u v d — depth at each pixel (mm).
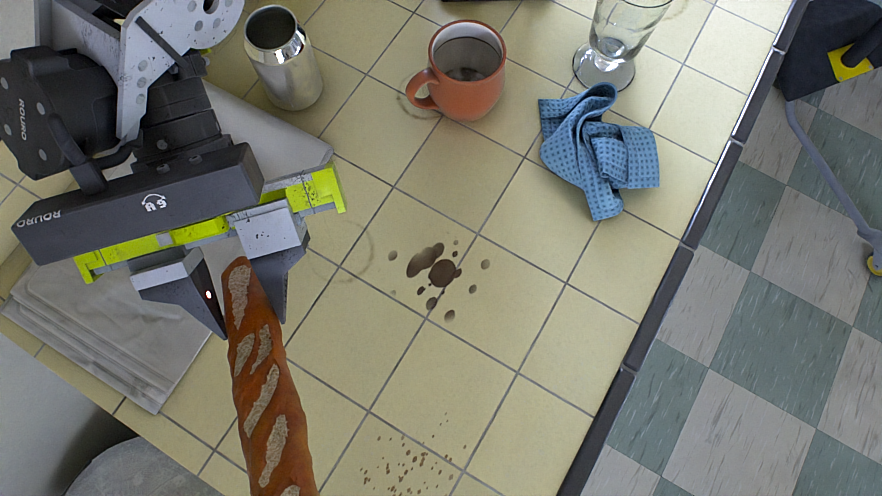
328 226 627
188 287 391
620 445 1418
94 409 934
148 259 389
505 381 575
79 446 947
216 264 605
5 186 565
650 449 1416
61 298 590
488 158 656
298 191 388
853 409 1451
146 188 287
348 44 705
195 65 346
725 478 1394
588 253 620
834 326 1522
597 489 1384
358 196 639
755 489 1386
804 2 733
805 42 1651
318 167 396
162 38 301
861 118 1736
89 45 306
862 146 1704
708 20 725
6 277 603
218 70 691
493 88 613
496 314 597
